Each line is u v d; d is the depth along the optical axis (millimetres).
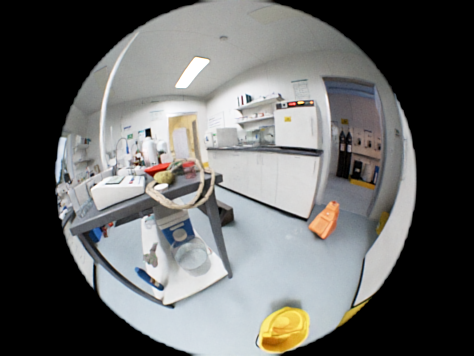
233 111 2381
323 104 1036
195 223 1429
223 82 2209
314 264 654
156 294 330
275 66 1249
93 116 734
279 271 701
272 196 1502
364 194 1385
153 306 263
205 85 2239
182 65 1164
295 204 1255
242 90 1987
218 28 422
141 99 1740
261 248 991
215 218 459
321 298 300
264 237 1132
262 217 1479
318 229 858
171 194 298
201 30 407
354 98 1355
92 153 1059
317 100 1077
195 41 621
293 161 1147
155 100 2039
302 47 610
